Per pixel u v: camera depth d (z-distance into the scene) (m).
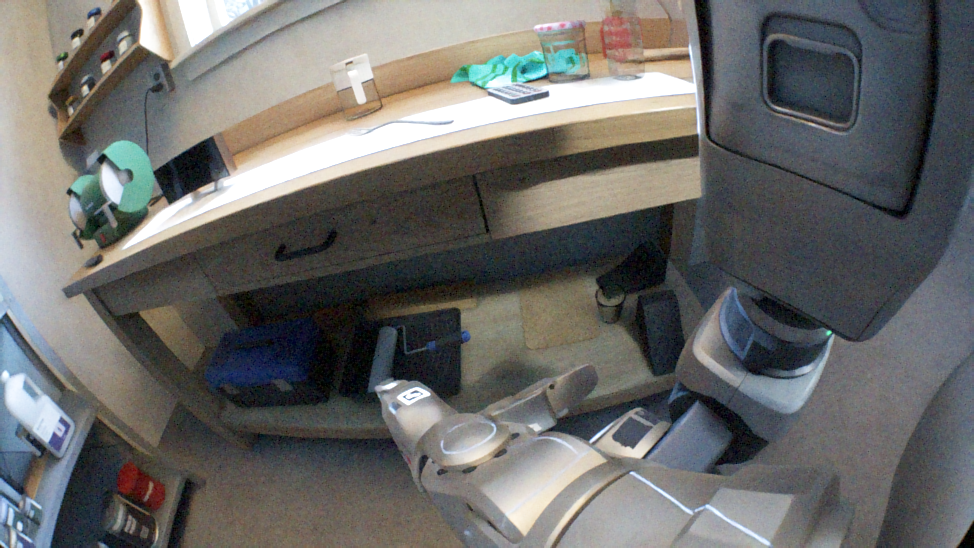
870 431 0.440
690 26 0.090
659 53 0.585
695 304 0.874
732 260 0.138
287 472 0.864
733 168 0.100
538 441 0.110
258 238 0.453
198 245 0.399
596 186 0.432
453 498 0.109
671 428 0.212
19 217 0.462
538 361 0.869
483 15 0.776
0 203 0.357
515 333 0.967
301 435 0.854
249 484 0.817
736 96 0.084
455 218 0.450
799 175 0.077
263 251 0.467
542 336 0.932
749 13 0.065
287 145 0.664
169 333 1.252
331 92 0.839
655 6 0.746
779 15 0.058
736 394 0.167
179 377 0.747
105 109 0.747
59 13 0.428
